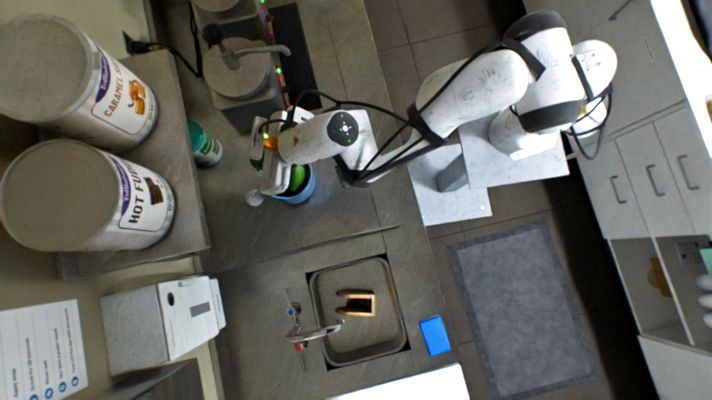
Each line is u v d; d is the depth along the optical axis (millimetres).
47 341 600
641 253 2053
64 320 642
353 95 1361
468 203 2200
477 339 2101
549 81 653
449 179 1955
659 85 1520
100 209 525
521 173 1282
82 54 551
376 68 1375
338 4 1410
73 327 657
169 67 739
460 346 2102
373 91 1363
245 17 1171
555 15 658
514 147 1229
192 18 1395
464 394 1220
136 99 655
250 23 1195
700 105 1387
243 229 1295
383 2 2390
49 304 620
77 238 520
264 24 1261
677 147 1509
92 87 551
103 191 528
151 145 718
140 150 716
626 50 1634
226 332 1249
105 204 527
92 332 700
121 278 818
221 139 1340
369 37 1391
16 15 712
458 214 2191
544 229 2181
